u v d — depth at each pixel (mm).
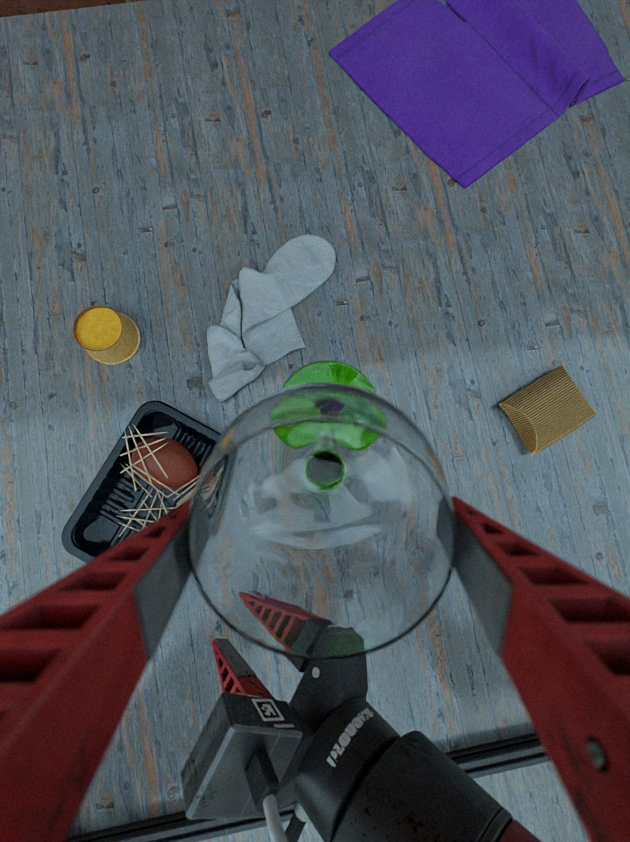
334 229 522
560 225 533
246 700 184
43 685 53
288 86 549
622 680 53
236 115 540
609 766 51
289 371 495
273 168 531
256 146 535
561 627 63
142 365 491
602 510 484
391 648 456
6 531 460
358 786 182
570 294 520
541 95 553
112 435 478
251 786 161
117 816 425
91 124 532
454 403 496
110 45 549
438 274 519
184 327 499
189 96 542
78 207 516
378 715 216
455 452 488
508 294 518
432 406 495
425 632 459
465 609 464
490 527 100
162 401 486
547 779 443
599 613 72
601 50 565
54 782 53
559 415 469
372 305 510
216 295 506
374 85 547
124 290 503
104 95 538
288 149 536
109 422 480
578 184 542
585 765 56
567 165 545
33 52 544
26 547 459
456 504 113
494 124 545
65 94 537
